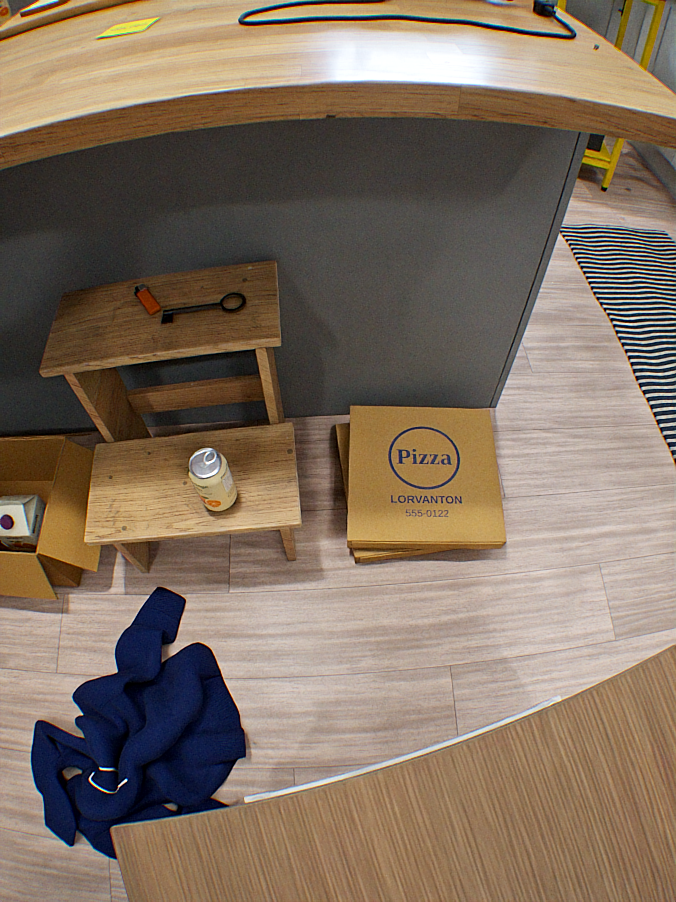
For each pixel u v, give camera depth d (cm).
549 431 130.2
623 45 179.9
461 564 113.2
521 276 95.8
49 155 43.6
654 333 147.9
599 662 101.0
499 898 30.8
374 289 97.9
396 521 109.2
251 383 111.4
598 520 117.7
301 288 96.7
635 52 181.5
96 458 98.3
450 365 118.4
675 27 148.7
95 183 72.5
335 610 108.6
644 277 161.7
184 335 80.1
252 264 88.3
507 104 43.0
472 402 131.2
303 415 132.0
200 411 127.7
